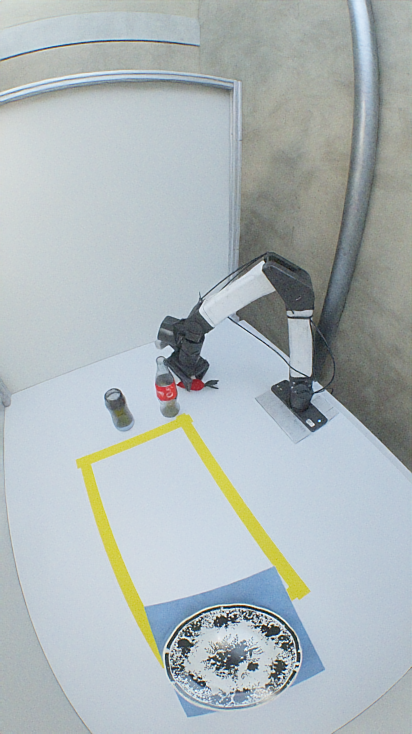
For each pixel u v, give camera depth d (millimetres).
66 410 755
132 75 381
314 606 349
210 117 575
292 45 504
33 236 569
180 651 271
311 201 955
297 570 417
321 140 745
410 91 328
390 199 646
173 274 881
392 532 440
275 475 597
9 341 697
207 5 532
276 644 270
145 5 477
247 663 250
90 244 674
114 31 589
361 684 167
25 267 605
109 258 732
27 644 218
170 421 730
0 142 356
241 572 426
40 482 565
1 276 576
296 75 616
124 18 526
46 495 539
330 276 966
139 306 890
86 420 728
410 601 294
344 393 1206
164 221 745
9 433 673
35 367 803
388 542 424
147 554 456
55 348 808
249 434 692
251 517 520
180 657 261
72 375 875
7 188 447
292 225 1116
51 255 630
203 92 507
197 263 901
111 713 146
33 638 248
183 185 696
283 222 1157
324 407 740
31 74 593
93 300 787
